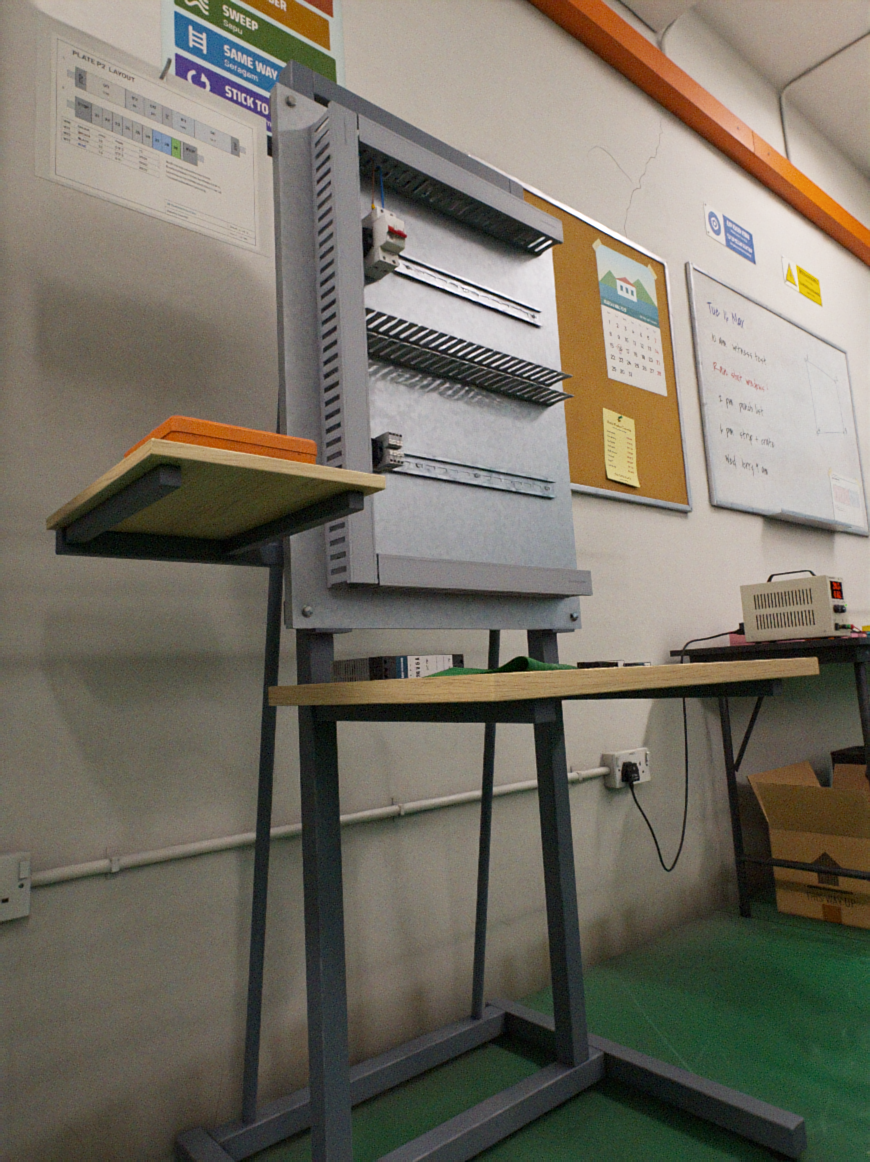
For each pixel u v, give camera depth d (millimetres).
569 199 2201
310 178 1123
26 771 1109
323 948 993
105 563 1222
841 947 1855
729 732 2180
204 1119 1202
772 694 1035
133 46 1378
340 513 816
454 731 1645
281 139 1099
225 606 1344
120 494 748
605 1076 1323
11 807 1091
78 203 1274
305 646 1052
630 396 2242
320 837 1013
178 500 803
